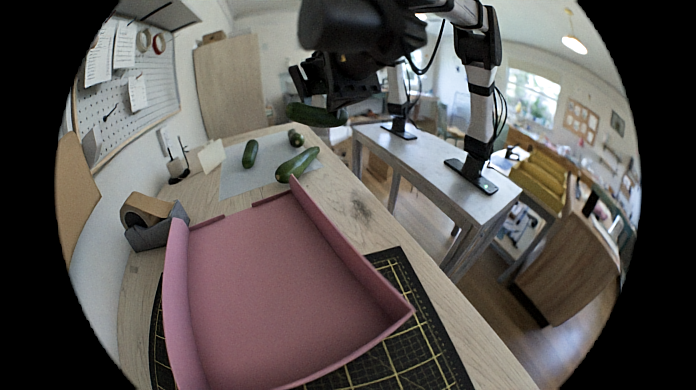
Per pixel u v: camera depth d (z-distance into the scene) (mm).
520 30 1117
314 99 1671
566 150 1369
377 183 2028
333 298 199
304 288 210
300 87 336
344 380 116
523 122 2056
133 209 176
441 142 707
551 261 522
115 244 143
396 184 1140
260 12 1842
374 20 99
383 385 108
